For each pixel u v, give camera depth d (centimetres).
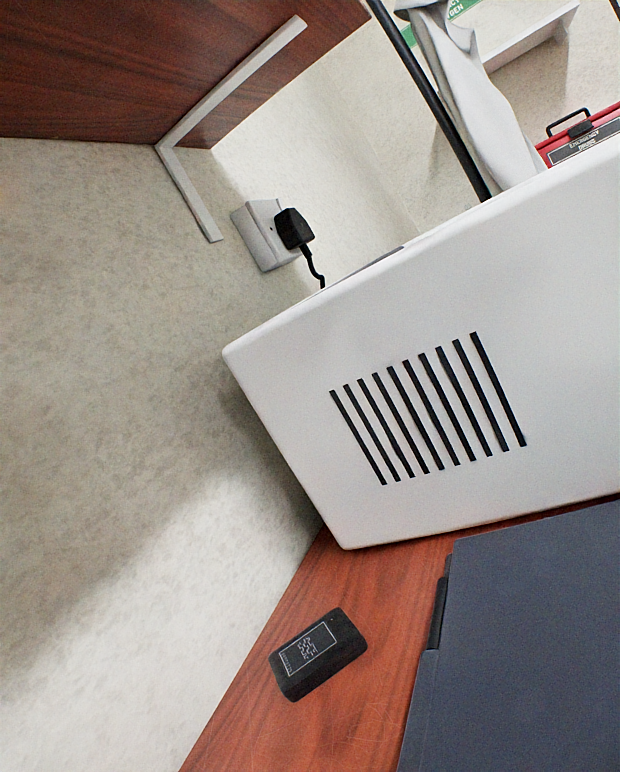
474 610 20.4
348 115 131.9
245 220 51.7
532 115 117.0
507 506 27.6
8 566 21.4
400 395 27.6
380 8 82.4
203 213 46.9
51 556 23.5
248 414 42.3
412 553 31.4
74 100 30.4
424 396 26.9
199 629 29.3
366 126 137.3
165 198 43.6
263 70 41.1
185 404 36.4
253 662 28.7
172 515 31.4
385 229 110.0
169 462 32.9
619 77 103.7
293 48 39.6
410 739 15.8
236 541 35.3
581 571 18.9
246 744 22.2
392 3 118.1
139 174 41.6
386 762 17.7
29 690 19.7
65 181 33.7
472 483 28.0
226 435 38.9
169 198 44.2
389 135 135.8
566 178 19.2
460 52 77.9
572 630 16.5
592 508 22.0
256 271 52.7
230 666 30.0
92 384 29.9
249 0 29.6
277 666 25.4
